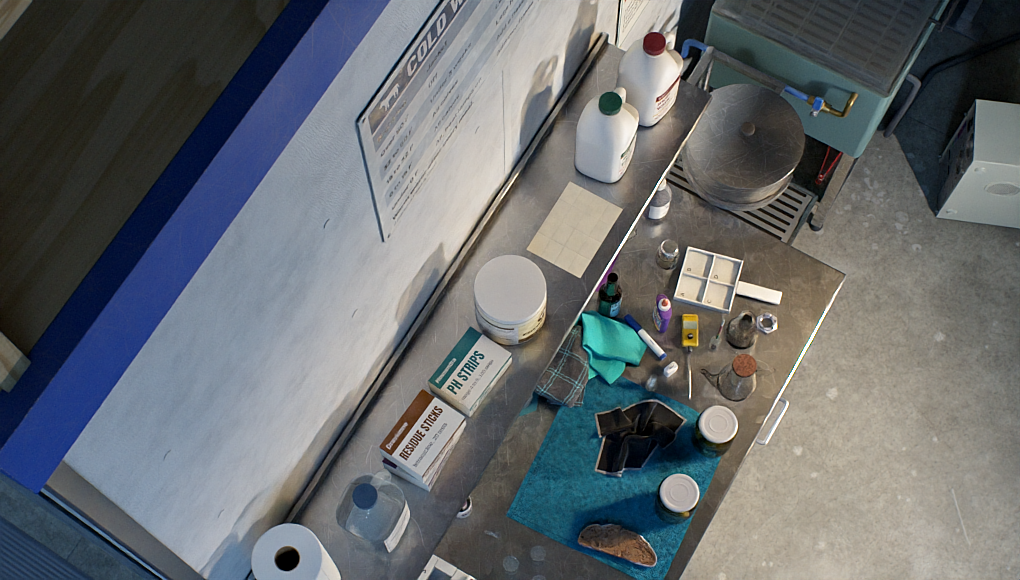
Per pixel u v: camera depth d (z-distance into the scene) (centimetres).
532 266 295.4
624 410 353.5
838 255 461.7
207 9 177.7
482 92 263.3
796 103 402.6
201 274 190.4
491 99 273.1
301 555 262.8
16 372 160.3
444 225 288.1
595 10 311.6
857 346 451.3
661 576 340.0
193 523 239.7
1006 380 447.2
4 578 428.8
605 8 318.9
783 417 443.8
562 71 312.4
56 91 174.0
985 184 439.1
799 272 366.0
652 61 303.5
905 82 482.4
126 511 209.2
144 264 168.3
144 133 172.1
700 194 369.5
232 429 233.5
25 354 162.8
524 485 347.6
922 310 455.2
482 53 251.3
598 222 314.7
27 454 165.6
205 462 229.7
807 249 462.4
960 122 477.2
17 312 164.5
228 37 176.4
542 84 302.5
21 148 171.5
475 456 297.4
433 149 253.7
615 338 357.7
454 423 287.4
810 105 391.2
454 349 298.9
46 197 169.3
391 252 264.3
